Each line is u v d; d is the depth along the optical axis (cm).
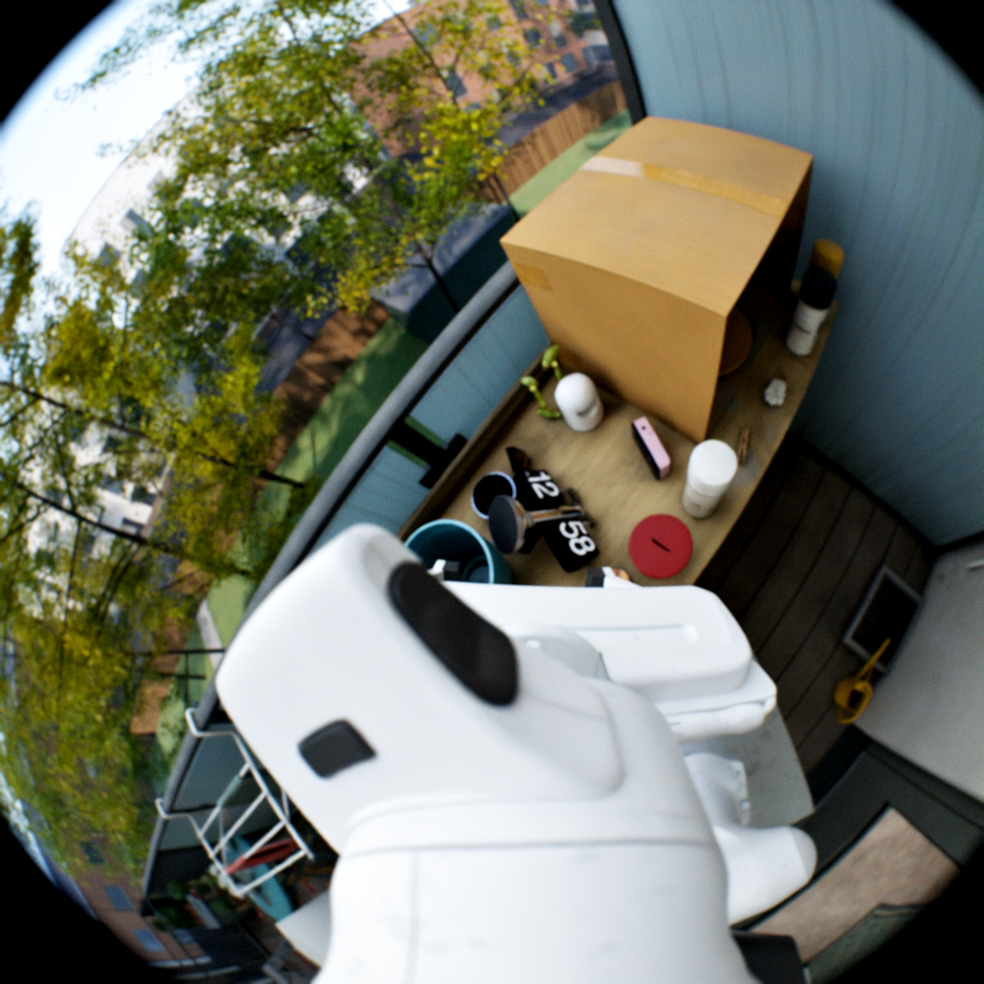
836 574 106.4
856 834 41.3
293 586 6.0
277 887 72.1
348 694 5.4
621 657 12.5
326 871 124.4
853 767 71.2
